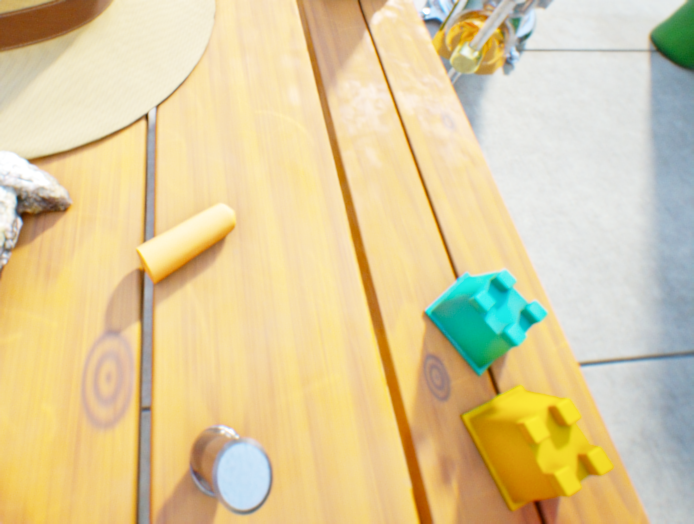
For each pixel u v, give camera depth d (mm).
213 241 298
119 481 235
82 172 332
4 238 267
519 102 1423
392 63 851
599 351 1014
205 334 278
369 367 277
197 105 377
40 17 349
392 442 256
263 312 289
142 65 387
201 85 389
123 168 337
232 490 135
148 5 422
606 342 1027
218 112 375
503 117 1380
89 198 321
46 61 365
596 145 1355
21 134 338
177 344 274
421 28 915
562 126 1384
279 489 239
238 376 267
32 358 262
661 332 1053
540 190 1243
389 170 715
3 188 288
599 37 1646
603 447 528
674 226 1221
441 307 576
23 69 359
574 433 467
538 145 1332
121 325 276
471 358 561
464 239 660
